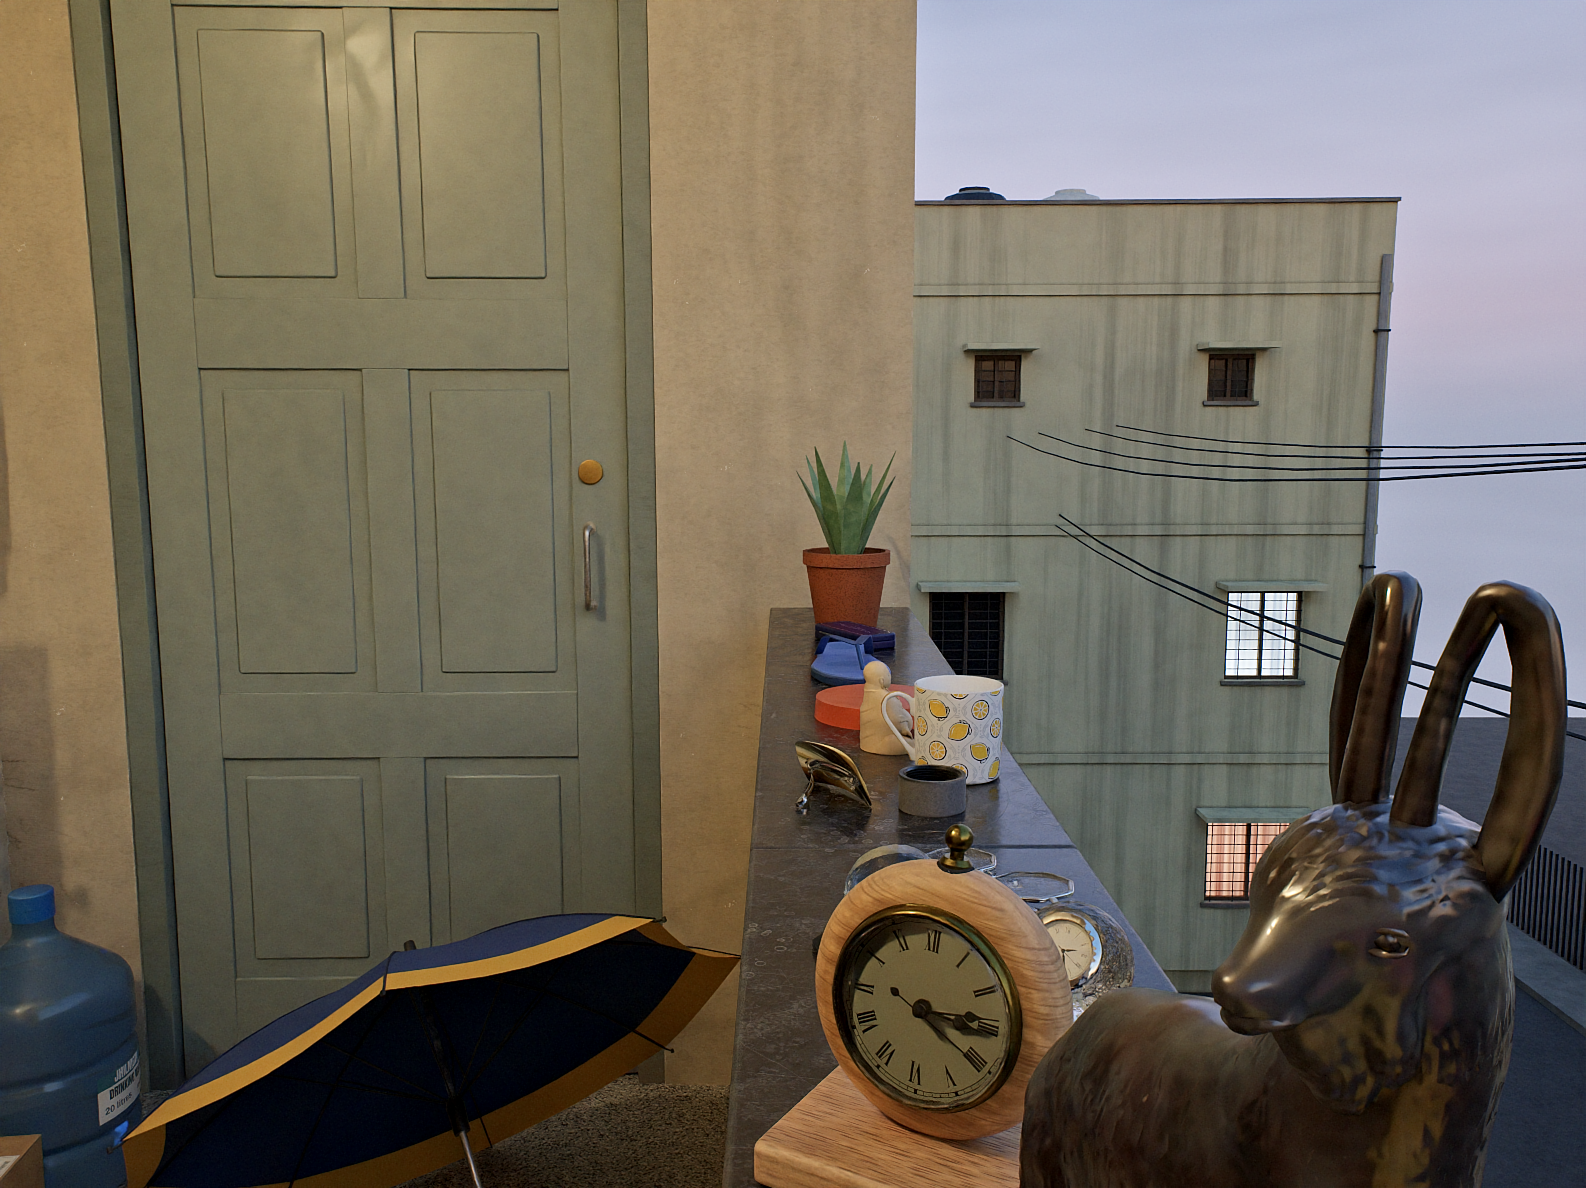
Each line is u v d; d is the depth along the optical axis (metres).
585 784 2.317
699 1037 2.351
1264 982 0.150
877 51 2.125
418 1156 2.068
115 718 2.265
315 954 2.359
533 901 2.349
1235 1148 0.182
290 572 2.266
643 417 2.205
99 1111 2.008
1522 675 0.149
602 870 2.339
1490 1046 0.155
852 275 2.172
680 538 2.229
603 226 2.188
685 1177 2.074
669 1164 2.110
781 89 2.132
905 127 2.141
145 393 2.221
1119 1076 0.211
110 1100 2.025
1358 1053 0.156
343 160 2.181
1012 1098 0.505
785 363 2.191
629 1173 2.086
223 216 2.186
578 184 2.179
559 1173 2.087
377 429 2.232
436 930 2.361
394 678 2.290
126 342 2.184
